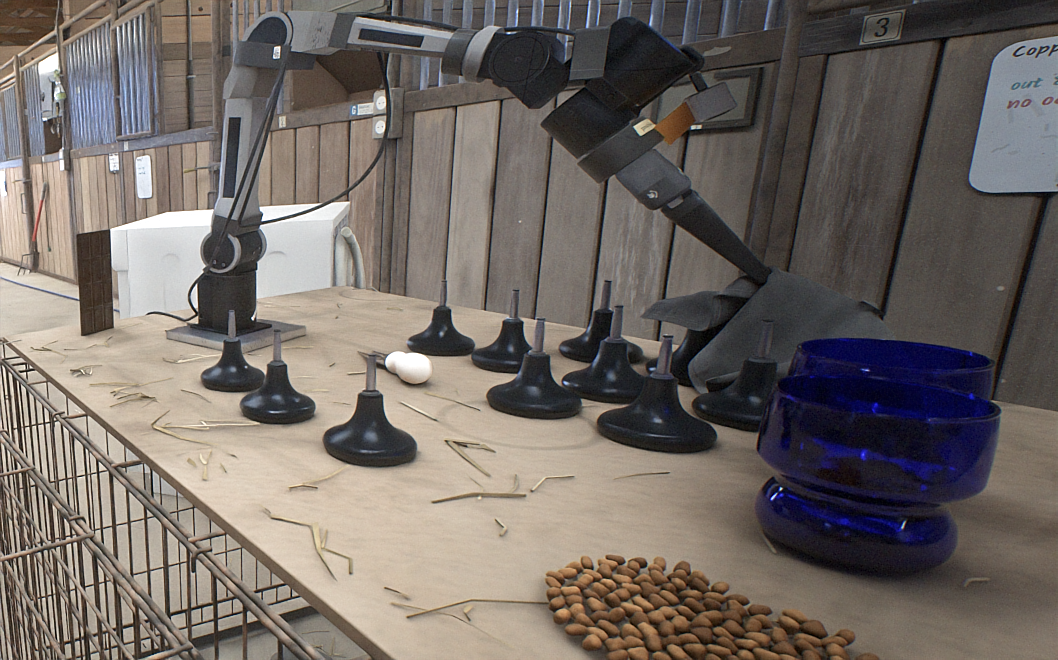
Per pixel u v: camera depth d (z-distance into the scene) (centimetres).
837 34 150.0
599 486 51.5
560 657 35.2
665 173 61.2
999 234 133.9
